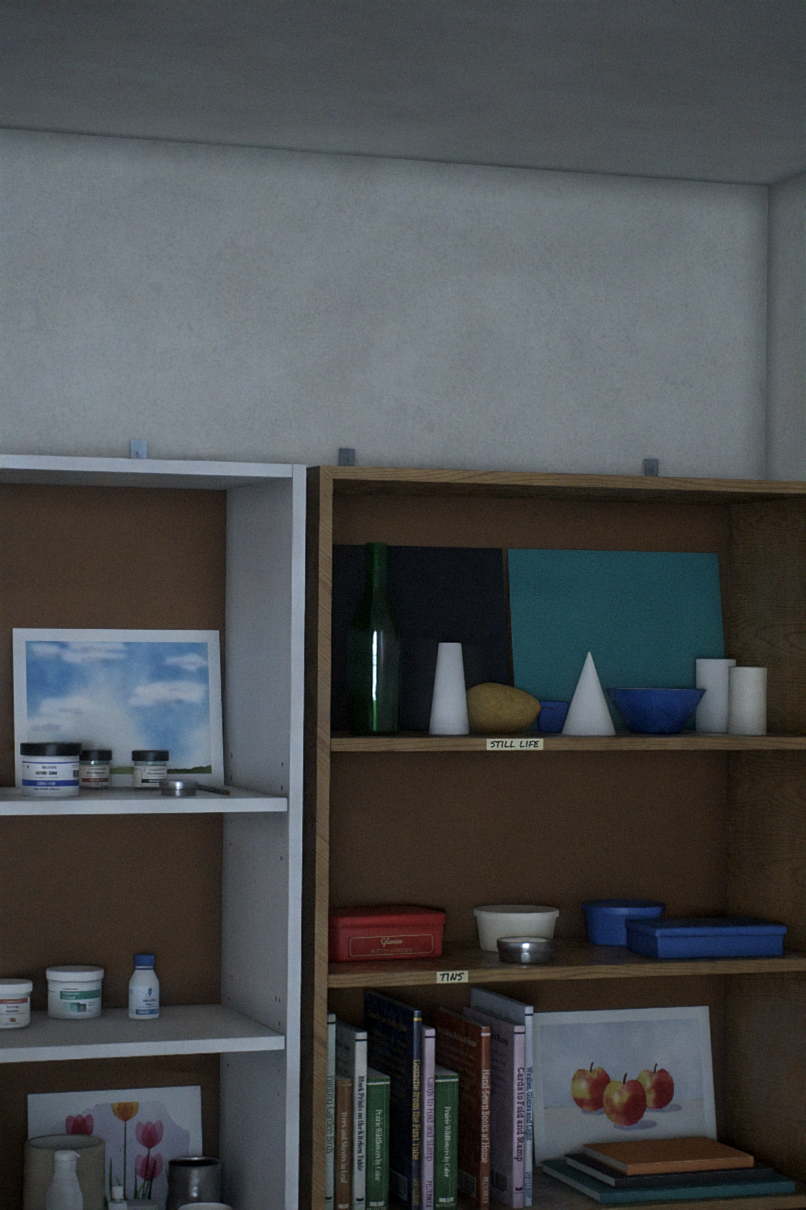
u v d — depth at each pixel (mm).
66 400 3752
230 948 3767
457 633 3916
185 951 3793
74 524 3744
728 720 3835
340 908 3767
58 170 3751
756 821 3992
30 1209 3585
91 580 3751
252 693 3678
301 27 3091
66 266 3754
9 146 3728
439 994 3925
